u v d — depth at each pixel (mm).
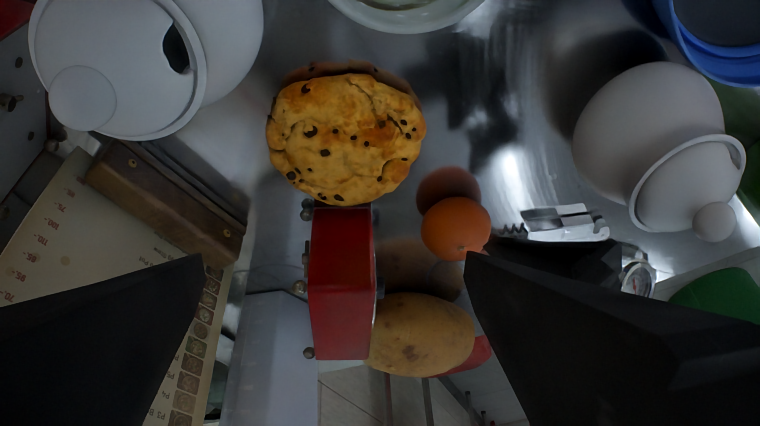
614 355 66
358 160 249
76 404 66
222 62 168
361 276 265
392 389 1480
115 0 120
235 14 162
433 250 303
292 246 343
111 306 77
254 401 308
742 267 1791
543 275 96
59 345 62
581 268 154
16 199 282
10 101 174
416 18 196
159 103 145
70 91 114
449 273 380
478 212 289
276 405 308
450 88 246
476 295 120
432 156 282
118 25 122
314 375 356
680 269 403
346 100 227
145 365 89
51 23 119
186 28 136
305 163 249
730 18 205
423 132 248
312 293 258
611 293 79
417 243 347
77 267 216
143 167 257
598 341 70
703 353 52
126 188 245
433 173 293
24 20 173
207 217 290
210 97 184
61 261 209
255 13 174
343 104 227
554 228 323
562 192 312
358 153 246
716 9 202
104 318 75
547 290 85
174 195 271
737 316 1597
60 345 62
